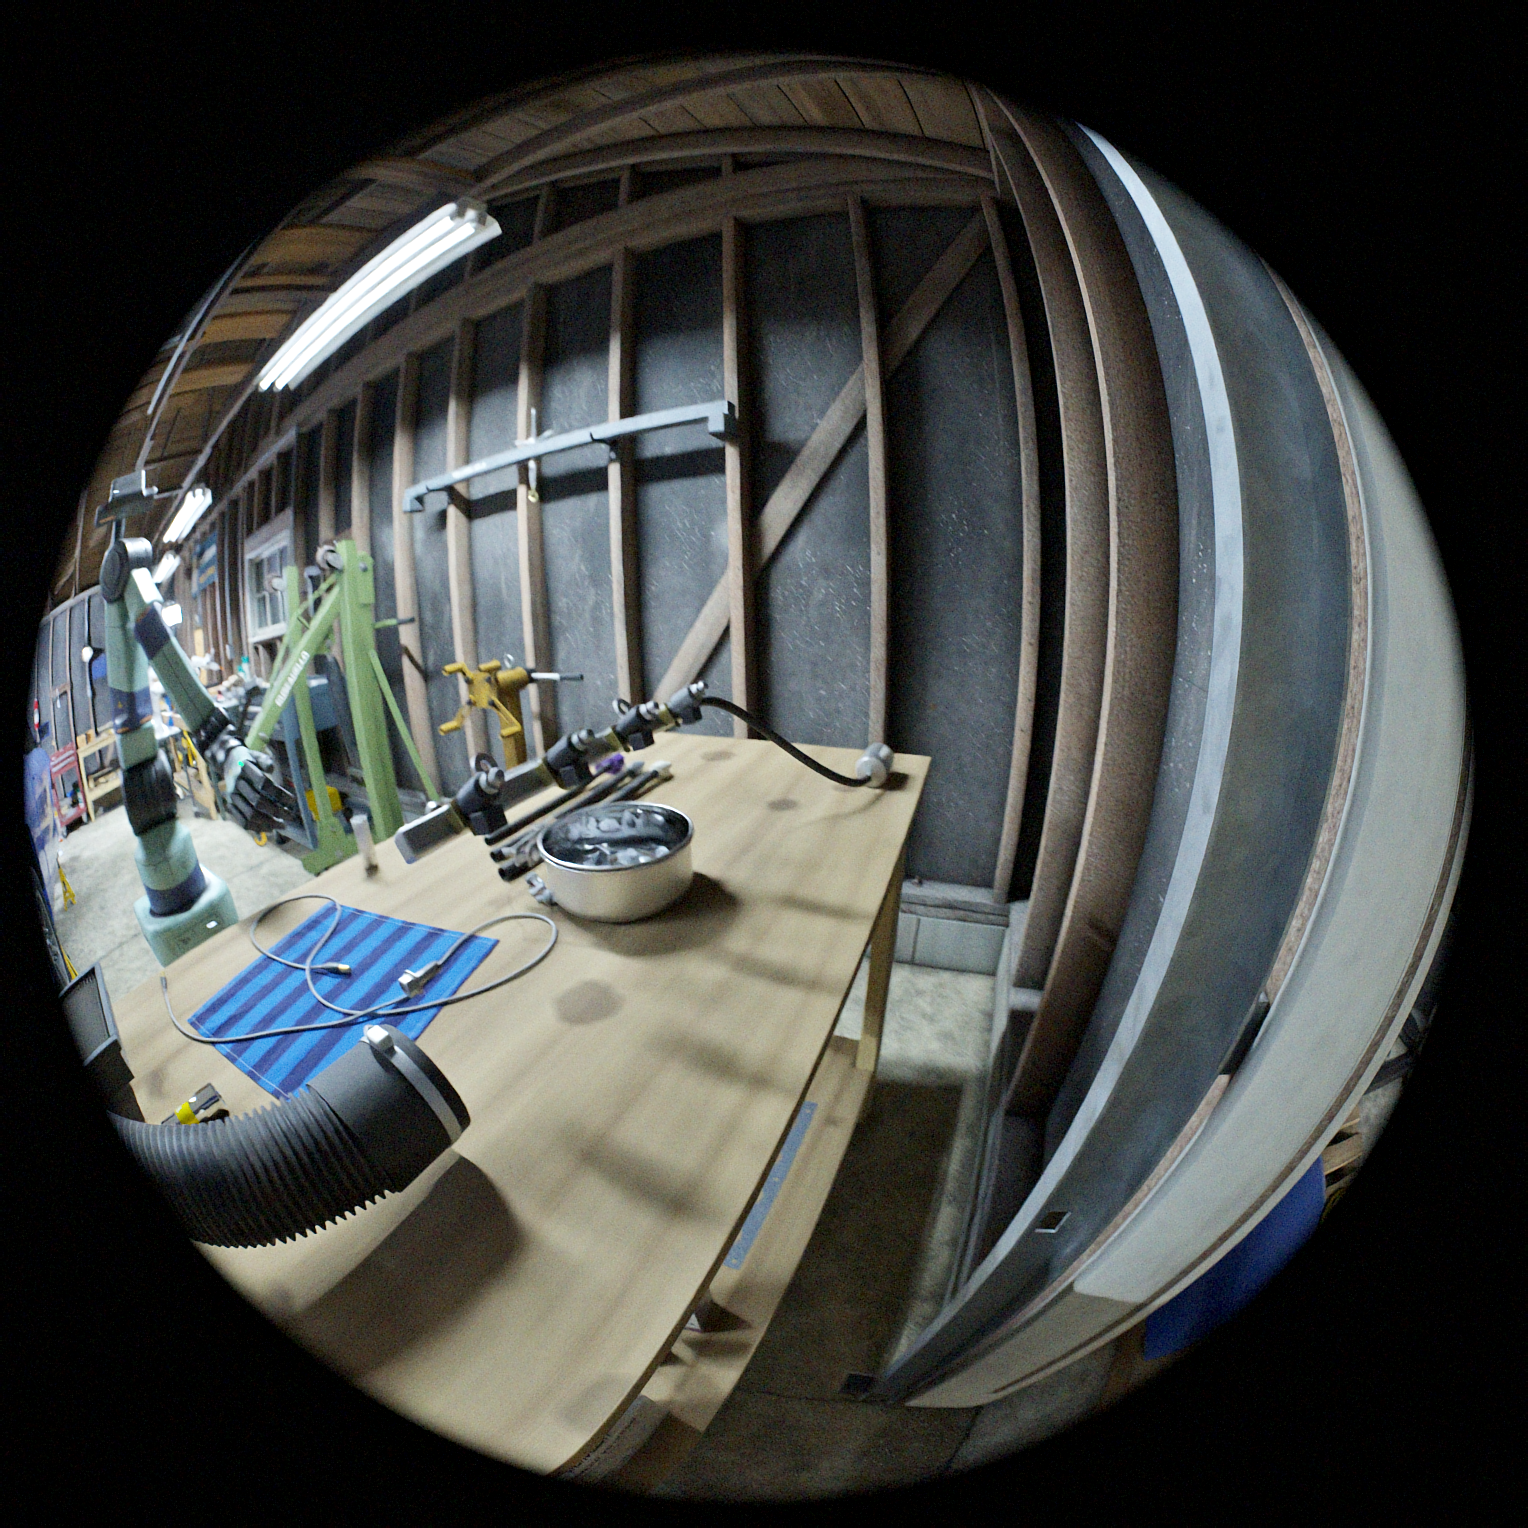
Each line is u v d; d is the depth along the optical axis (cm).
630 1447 29.8
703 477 162.8
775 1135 30.9
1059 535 131.1
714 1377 48.3
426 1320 15.3
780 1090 34.5
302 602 262.4
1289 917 14.5
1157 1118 21.4
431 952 47.8
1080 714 101.7
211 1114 21.7
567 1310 18.5
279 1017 35.3
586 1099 33.4
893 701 163.7
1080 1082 72.3
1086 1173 24.0
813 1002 43.0
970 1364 35.1
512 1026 39.7
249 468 261.4
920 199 100.8
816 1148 94.0
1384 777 11.2
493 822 34.6
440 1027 38.6
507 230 150.4
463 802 34.2
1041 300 106.6
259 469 251.0
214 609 343.7
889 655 157.6
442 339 177.4
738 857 66.8
